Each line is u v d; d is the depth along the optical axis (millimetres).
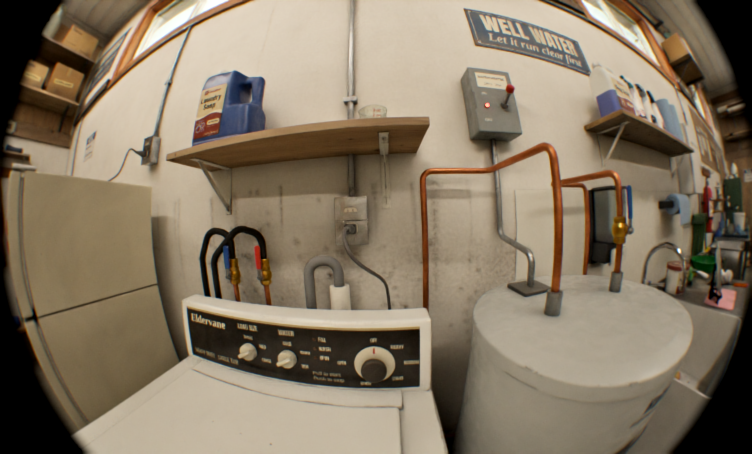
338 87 607
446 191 593
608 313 216
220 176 616
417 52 601
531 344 223
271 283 606
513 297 389
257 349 413
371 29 607
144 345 400
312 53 612
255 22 625
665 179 548
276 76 615
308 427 262
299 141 454
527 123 586
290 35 617
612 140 571
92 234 286
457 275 589
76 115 694
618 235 276
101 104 679
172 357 510
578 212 572
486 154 590
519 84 588
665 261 538
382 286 595
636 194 558
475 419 260
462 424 309
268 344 416
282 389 367
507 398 206
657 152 553
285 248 605
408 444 241
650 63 535
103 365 195
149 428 115
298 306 602
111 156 652
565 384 141
